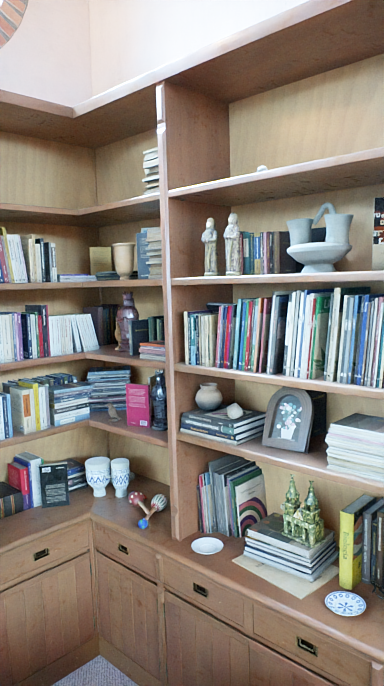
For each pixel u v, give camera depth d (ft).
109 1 8.679
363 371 4.902
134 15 8.290
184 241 6.661
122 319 7.789
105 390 8.655
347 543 5.650
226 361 6.103
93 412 8.574
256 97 6.806
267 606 5.581
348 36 5.185
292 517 6.132
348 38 5.229
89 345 8.139
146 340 7.642
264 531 6.378
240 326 5.946
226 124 7.120
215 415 6.526
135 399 7.612
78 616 7.919
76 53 8.964
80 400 8.070
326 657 5.200
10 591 7.055
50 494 8.059
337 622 5.151
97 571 8.055
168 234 6.429
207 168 6.894
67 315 7.814
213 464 7.105
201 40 7.382
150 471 9.161
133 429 7.509
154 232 6.785
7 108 7.023
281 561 6.139
